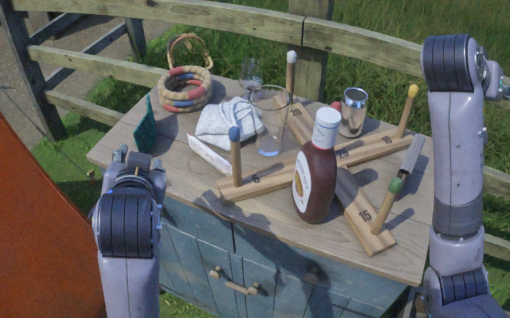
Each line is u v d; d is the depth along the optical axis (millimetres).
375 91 2368
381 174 798
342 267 709
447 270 400
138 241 345
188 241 955
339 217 723
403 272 628
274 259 809
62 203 1274
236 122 869
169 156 850
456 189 374
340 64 2410
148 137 844
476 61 321
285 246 746
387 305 746
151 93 1026
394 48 913
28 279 1118
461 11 3240
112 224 338
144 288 364
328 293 819
